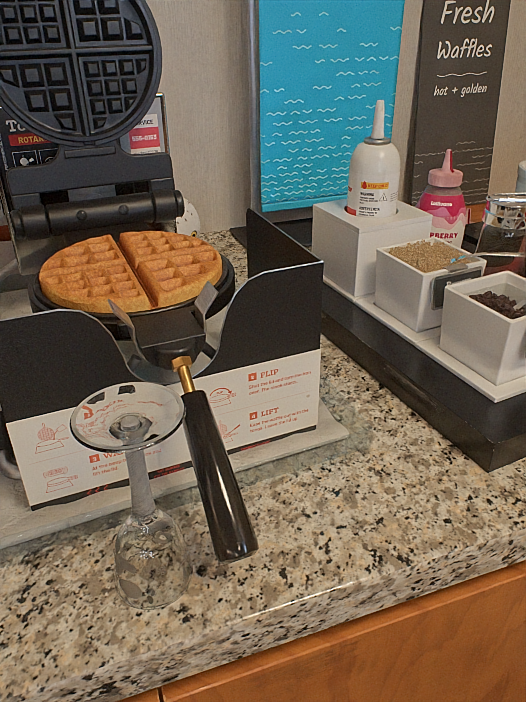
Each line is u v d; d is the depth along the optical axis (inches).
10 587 17.35
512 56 45.16
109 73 26.53
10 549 18.55
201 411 17.08
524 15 43.87
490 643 22.68
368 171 28.67
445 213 32.23
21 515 19.35
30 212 26.76
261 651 18.63
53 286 20.75
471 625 21.44
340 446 22.61
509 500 20.08
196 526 19.27
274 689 19.00
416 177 45.72
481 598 20.71
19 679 14.99
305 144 39.67
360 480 21.01
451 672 22.75
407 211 30.41
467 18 42.04
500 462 21.25
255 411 21.19
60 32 25.53
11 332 16.34
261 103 37.37
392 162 28.58
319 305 20.14
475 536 18.76
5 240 36.36
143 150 30.16
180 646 15.89
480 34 42.84
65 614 16.56
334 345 29.19
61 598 17.01
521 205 27.32
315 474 21.30
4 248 33.66
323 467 21.61
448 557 18.27
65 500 19.76
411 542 18.59
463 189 47.58
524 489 20.52
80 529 19.22
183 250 23.65
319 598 17.04
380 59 38.59
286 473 21.36
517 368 23.38
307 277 19.40
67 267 22.22
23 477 18.64
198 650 16.23
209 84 38.77
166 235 25.47
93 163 27.65
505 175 50.32
